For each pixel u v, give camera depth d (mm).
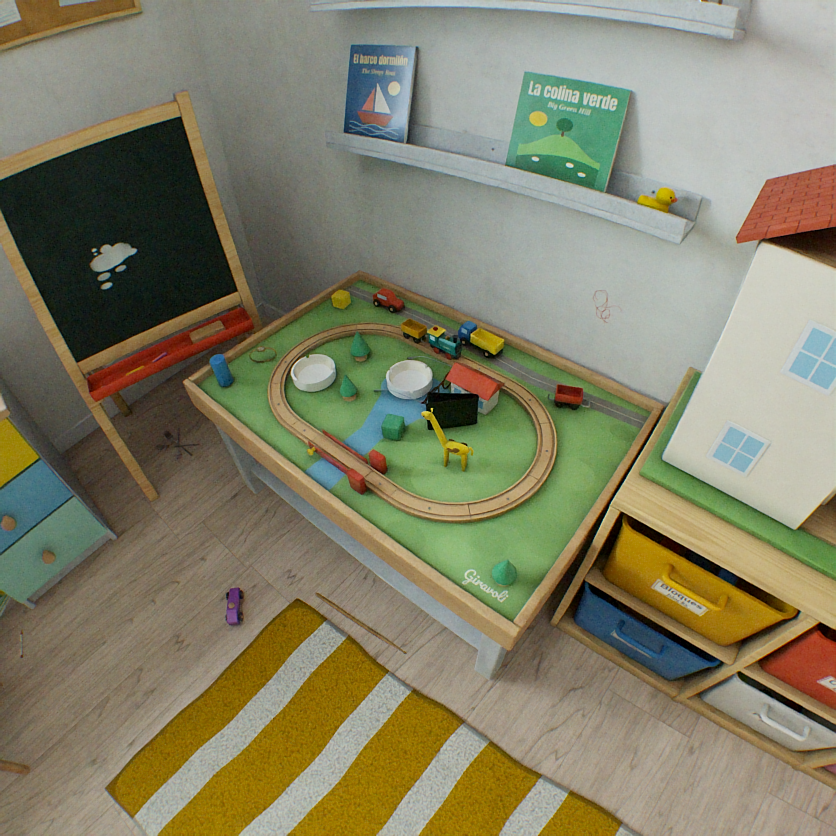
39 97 1052
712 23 525
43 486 1080
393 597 1269
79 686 1044
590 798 897
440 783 934
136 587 1264
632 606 912
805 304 490
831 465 573
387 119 1056
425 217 1245
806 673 696
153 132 1047
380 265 1480
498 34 818
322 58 1107
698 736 970
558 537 885
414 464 1012
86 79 1132
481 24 823
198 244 1248
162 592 1258
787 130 620
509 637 753
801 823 782
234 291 1370
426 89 996
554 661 1135
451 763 964
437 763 966
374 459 968
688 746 956
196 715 1019
